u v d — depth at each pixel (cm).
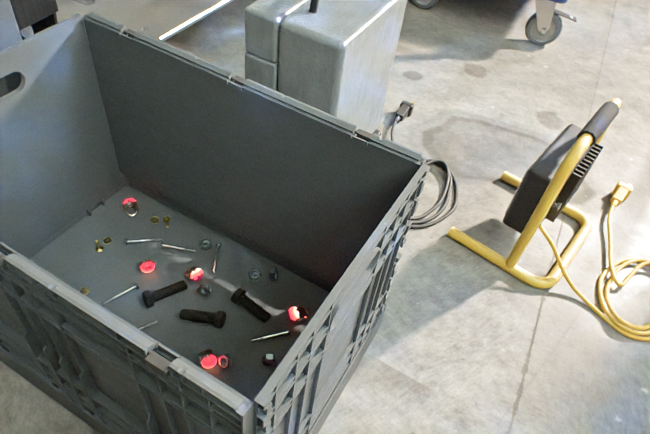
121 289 83.7
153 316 80.9
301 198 73.5
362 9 88.6
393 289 90.6
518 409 78.1
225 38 142.0
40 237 85.1
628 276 95.9
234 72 131.5
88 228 91.4
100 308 43.1
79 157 85.0
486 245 99.7
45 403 72.2
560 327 88.6
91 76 80.0
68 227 90.7
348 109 94.2
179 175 85.8
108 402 60.2
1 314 63.7
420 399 77.7
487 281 93.8
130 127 84.6
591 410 79.0
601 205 110.4
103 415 64.6
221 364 75.7
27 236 82.6
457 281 93.2
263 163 73.1
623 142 126.4
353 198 68.1
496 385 80.4
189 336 79.2
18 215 79.2
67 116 79.3
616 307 92.6
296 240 80.2
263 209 79.7
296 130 65.9
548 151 88.5
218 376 75.3
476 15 165.2
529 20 151.4
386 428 74.3
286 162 70.5
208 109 72.2
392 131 118.4
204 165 80.6
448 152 117.8
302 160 68.7
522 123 127.9
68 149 82.3
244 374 75.9
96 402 62.2
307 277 87.5
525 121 128.6
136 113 81.4
